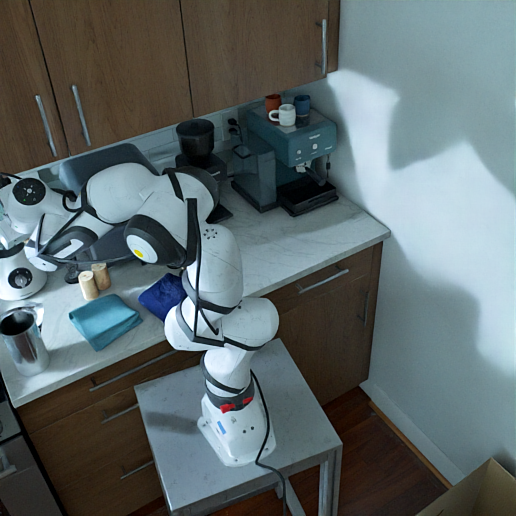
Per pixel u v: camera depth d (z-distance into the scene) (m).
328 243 1.980
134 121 1.661
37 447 1.708
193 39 1.626
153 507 2.248
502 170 1.518
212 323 1.253
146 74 1.607
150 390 1.631
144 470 2.037
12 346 1.522
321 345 2.212
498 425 1.901
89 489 1.933
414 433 2.350
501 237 1.604
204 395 1.503
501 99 1.442
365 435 2.449
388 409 2.463
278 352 1.716
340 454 1.499
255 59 1.764
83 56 1.492
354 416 2.523
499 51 1.397
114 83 1.573
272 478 1.446
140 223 1.058
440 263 1.863
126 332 1.707
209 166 1.967
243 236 2.033
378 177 1.980
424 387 2.195
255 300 1.333
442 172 1.710
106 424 1.813
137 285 1.863
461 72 1.518
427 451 2.313
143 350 1.732
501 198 1.555
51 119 1.533
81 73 1.512
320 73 1.920
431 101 1.646
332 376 2.370
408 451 2.381
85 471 1.876
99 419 1.785
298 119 2.023
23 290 1.810
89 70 1.519
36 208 1.319
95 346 1.663
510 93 1.413
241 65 1.749
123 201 1.116
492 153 1.527
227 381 1.393
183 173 1.142
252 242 2.004
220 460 1.454
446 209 1.751
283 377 1.644
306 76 1.896
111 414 1.802
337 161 2.156
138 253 1.078
